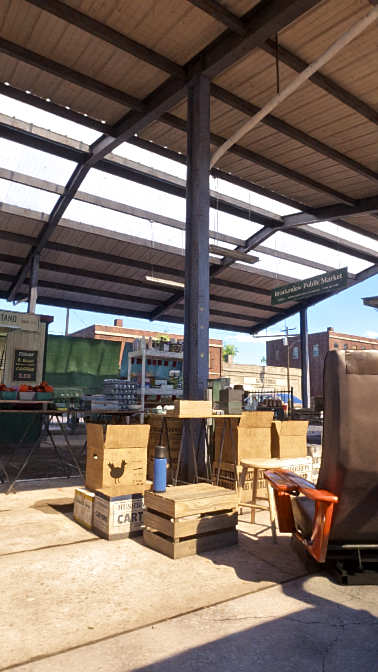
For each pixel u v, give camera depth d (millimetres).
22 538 2503
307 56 4720
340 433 1769
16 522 2835
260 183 8789
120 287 13934
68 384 11219
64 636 1452
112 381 4366
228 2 4086
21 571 2011
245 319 17445
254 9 4111
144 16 4446
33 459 5986
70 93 6181
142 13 4381
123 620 1571
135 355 4993
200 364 4261
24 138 7593
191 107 5007
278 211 10538
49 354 11051
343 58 4667
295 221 10470
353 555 1956
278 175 8238
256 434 3705
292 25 4295
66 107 6665
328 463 1829
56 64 5428
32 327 7761
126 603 1708
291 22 4238
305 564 1993
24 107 6782
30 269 11593
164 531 2302
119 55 5137
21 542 2431
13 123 7184
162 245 11612
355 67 4797
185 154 7838
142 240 11266
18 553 2264
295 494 2121
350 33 3309
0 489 3897
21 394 3659
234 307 16582
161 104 5575
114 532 2505
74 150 8127
